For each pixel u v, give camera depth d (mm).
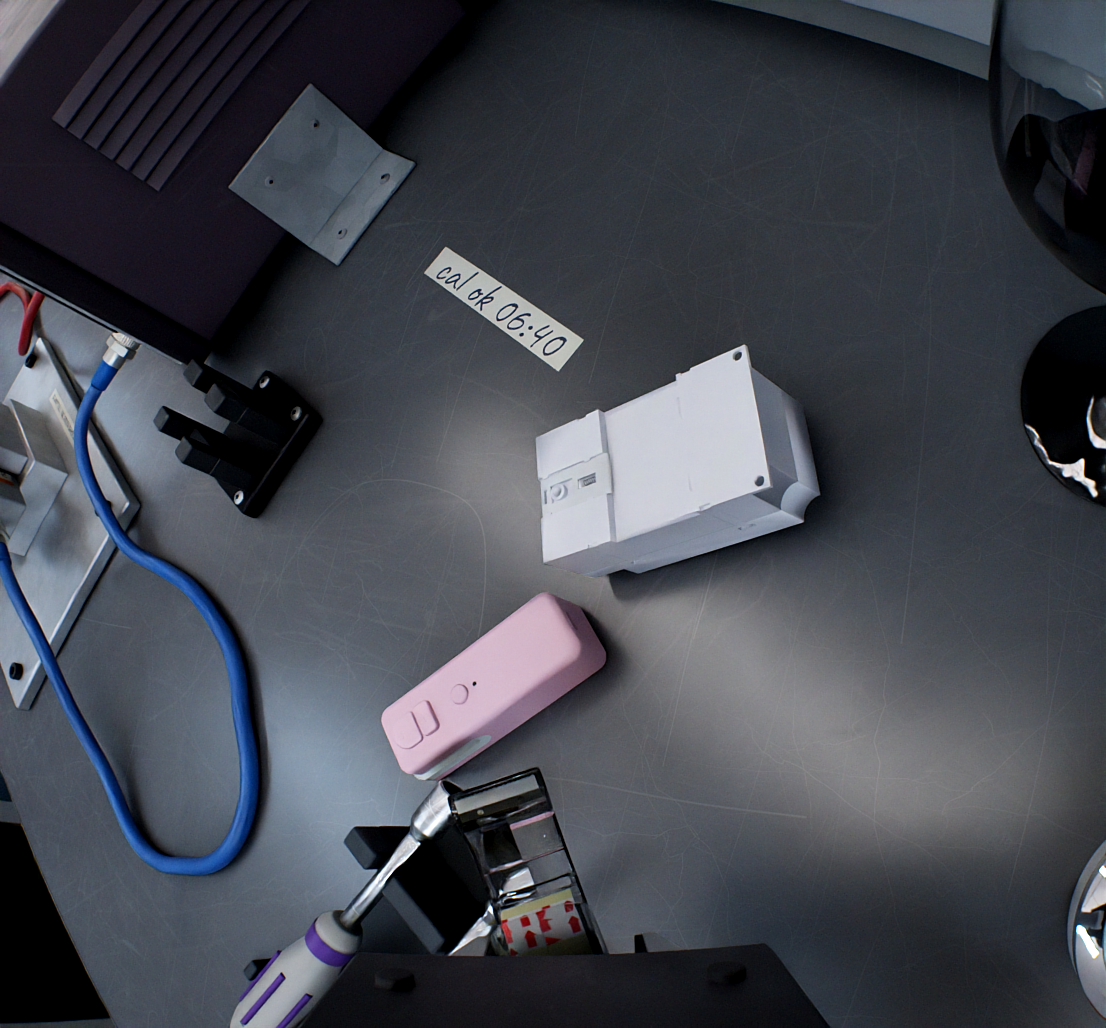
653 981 117
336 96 478
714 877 299
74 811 494
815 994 267
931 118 343
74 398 624
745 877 294
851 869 276
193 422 465
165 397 563
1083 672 256
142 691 487
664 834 313
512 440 402
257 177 473
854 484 318
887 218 341
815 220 358
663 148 411
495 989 115
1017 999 232
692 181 396
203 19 393
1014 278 306
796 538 323
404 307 466
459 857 345
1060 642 263
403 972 118
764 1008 102
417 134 513
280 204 494
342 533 438
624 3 462
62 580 549
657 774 322
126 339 509
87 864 475
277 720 424
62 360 675
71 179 397
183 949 415
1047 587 271
